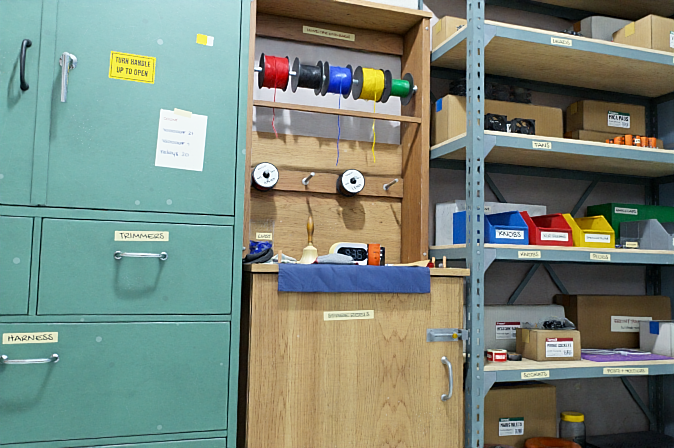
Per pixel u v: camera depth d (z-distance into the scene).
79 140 1.547
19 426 1.460
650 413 2.669
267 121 2.216
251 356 1.661
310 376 1.711
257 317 1.674
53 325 1.499
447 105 2.265
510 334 2.294
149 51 1.618
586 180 2.643
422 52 2.208
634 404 2.665
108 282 1.546
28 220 1.497
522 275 2.524
